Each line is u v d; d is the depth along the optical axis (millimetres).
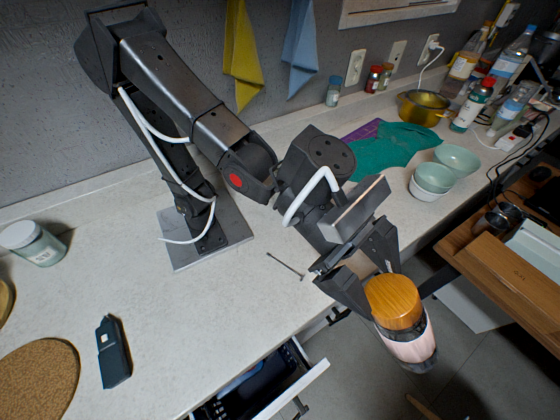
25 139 475
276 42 639
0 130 444
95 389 398
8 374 397
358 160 803
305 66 662
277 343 455
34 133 477
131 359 429
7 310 463
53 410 371
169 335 456
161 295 505
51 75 435
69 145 527
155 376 414
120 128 564
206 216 555
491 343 1211
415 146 856
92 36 258
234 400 673
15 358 413
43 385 390
